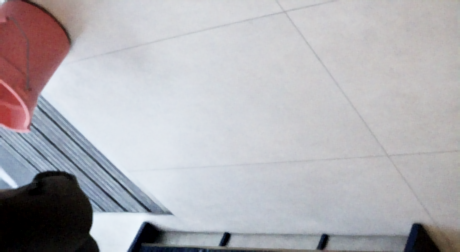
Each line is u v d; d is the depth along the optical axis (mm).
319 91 2070
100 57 2374
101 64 2406
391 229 2535
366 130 2130
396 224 2494
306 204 2626
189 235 3233
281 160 2450
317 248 2714
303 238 2818
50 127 2937
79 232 99
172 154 2717
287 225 2819
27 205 95
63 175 104
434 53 1763
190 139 2575
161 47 2196
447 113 1923
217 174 2705
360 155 2245
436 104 1913
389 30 1764
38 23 2244
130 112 2588
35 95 2230
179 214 3132
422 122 1997
